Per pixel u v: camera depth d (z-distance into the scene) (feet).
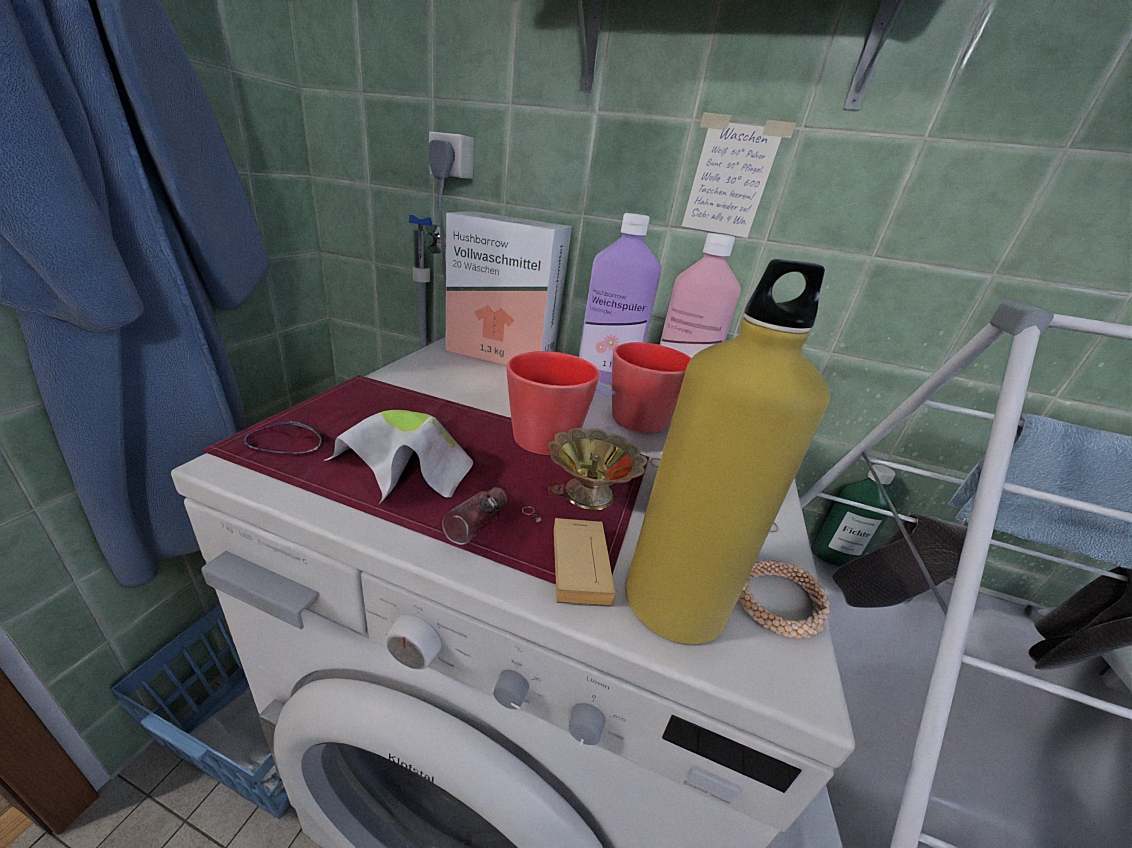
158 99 1.852
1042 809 2.787
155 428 2.332
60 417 2.043
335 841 1.995
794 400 0.762
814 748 0.947
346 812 1.989
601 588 1.125
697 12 2.067
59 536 2.307
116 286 1.810
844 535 2.650
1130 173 1.810
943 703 1.079
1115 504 1.467
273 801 2.900
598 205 2.558
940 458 2.482
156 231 1.952
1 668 2.244
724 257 2.033
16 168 1.528
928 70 1.887
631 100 2.296
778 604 1.211
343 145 2.952
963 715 2.774
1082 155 1.836
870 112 2.002
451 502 1.426
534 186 2.637
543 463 1.674
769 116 2.131
